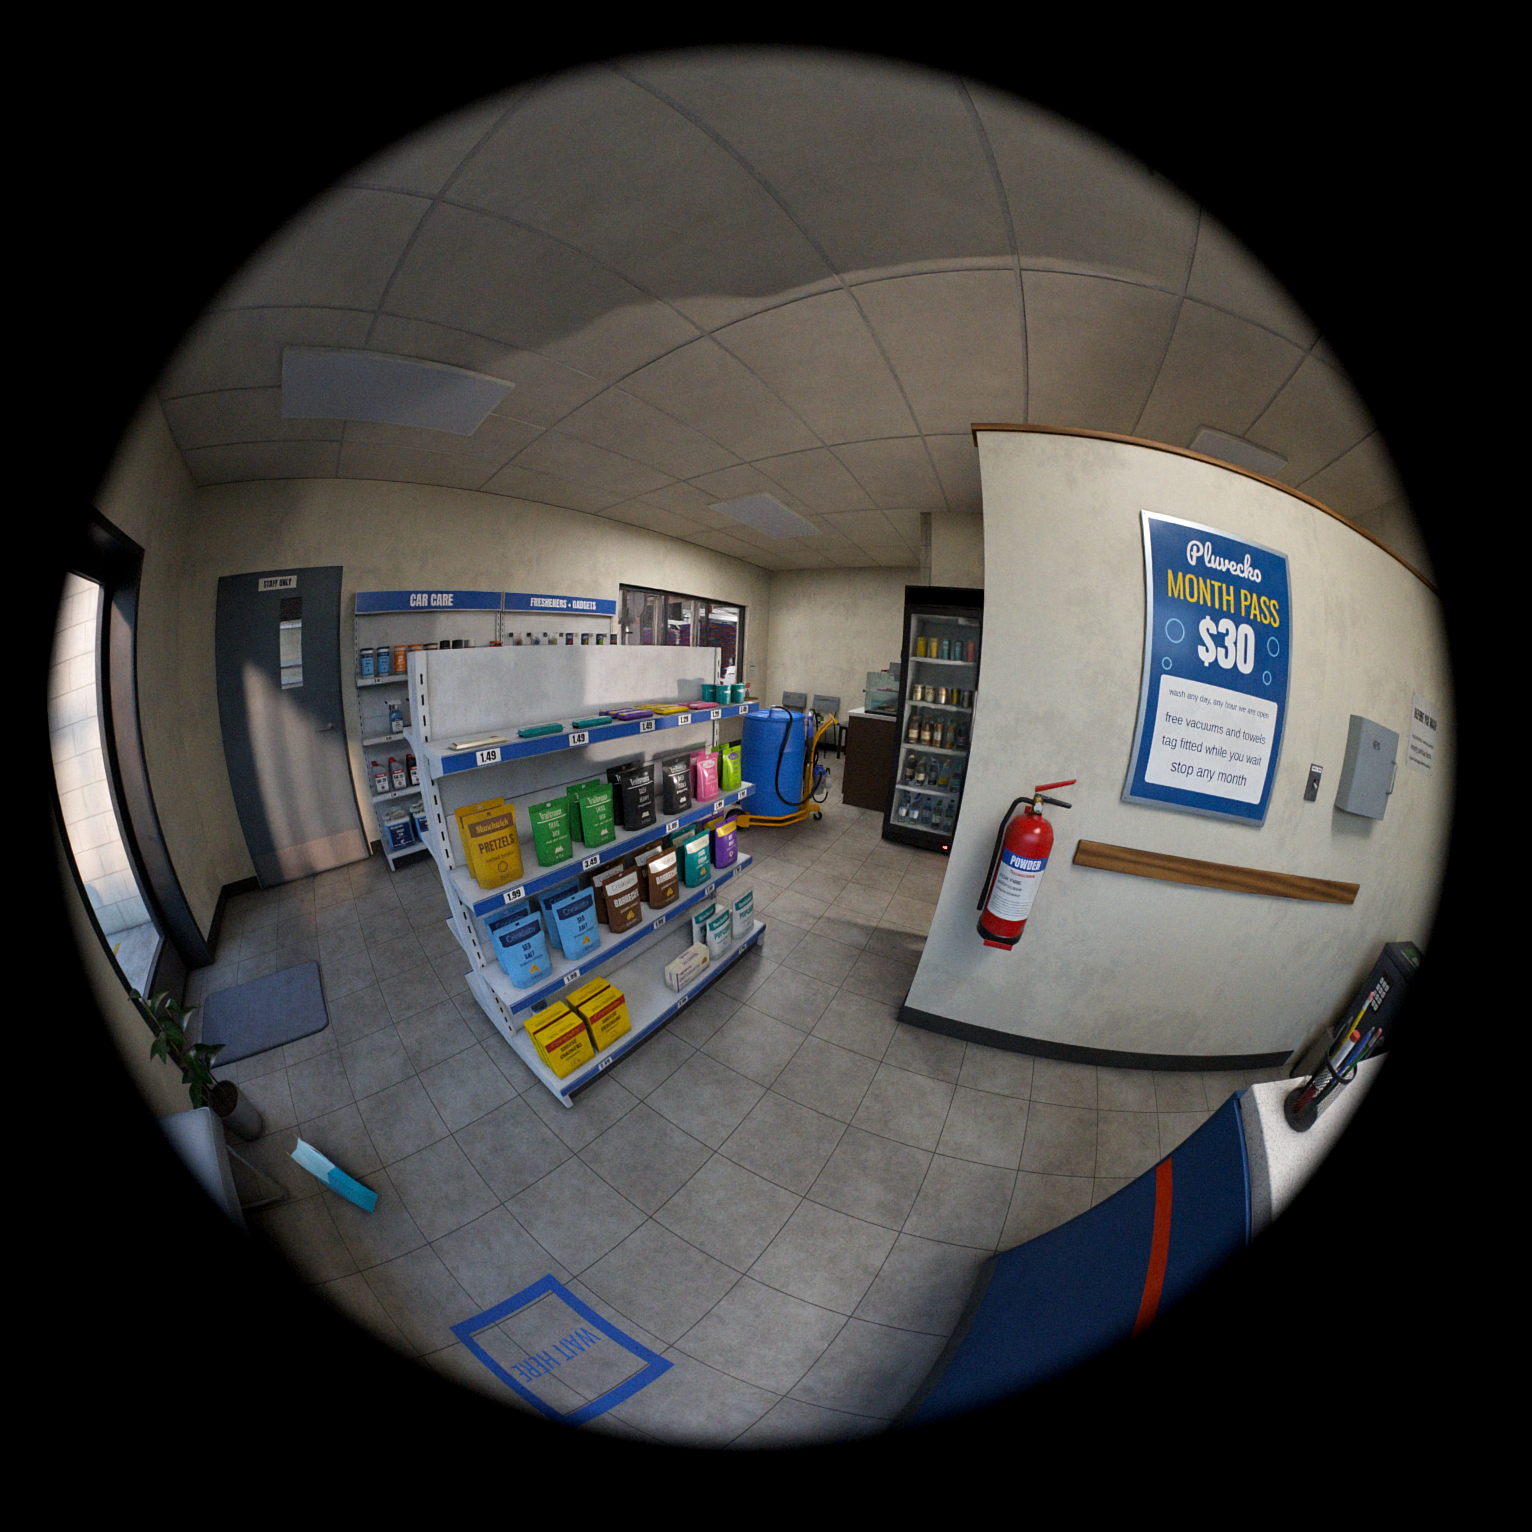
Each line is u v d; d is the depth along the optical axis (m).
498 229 0.300
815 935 1.934
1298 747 0.417
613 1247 0.432
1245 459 0.531
